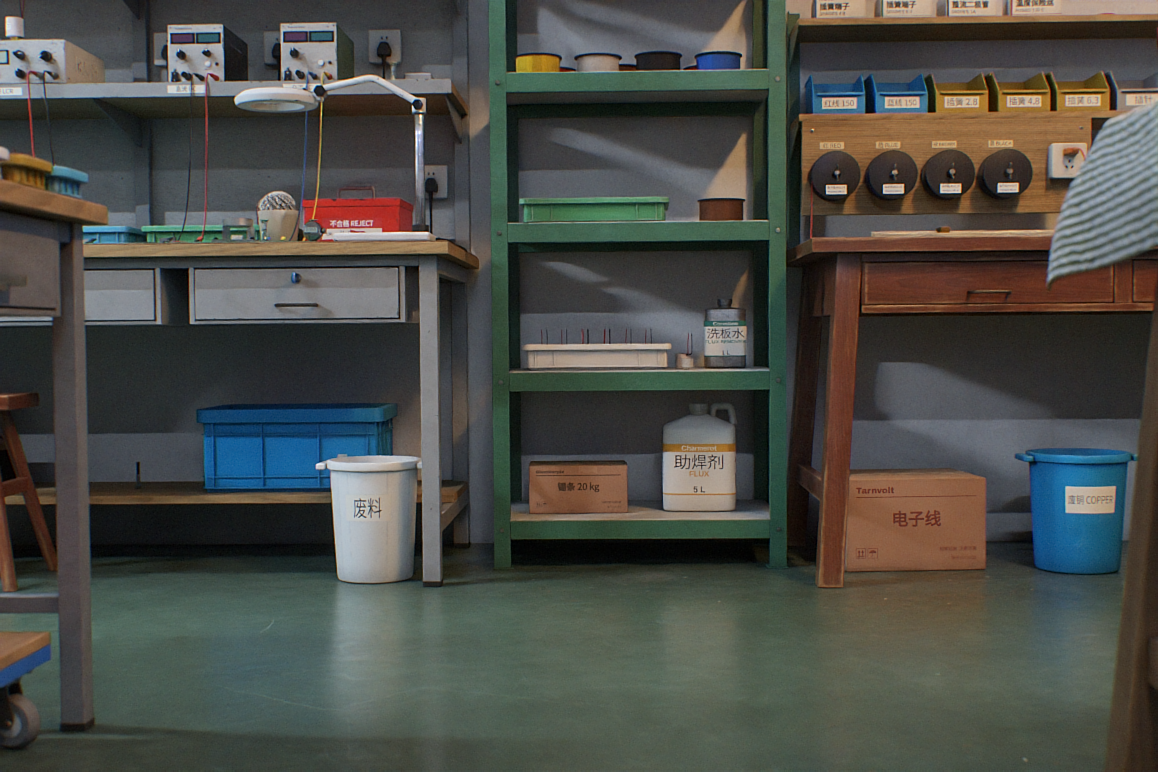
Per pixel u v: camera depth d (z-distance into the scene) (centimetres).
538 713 214.2
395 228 351.3
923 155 358.4
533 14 386.4
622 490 359.2
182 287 338.9
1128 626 161.1
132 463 394.2
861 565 339.9
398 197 385.1
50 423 394.3
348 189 356.8
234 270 321.6
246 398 392.6
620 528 347.1
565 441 390.7
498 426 346.9
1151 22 359.6
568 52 386.5
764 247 384.9
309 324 348.7
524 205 353.3
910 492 339.9
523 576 337.2
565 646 260.5
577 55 354.8
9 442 341.9
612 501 359.3
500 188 344.6
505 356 346.2
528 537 347.8
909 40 379.3
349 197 385.5
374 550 327.6
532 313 389.6
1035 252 319.0
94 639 269.9
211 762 190.6
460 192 381.8
